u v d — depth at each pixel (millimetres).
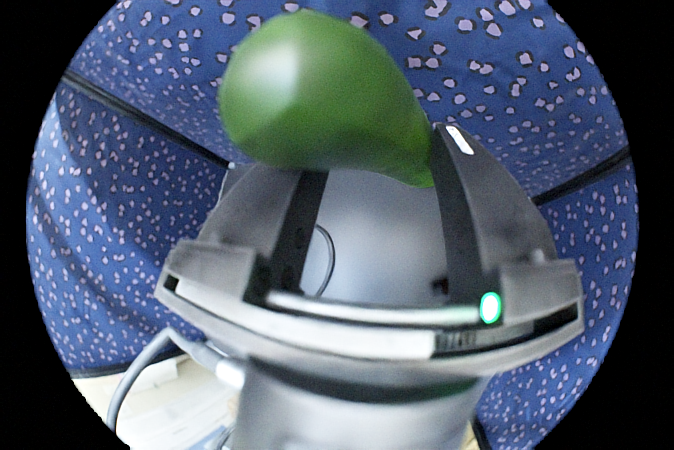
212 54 121
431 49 98
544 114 88
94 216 149
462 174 52
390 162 65
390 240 372
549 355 101
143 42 60
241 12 76
